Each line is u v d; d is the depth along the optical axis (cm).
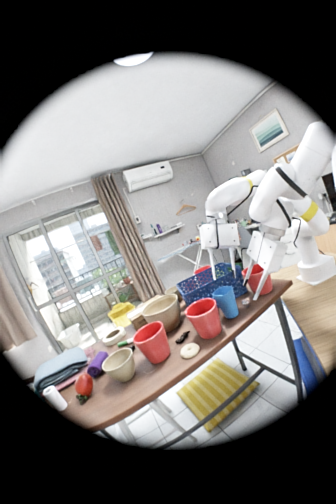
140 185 271.2
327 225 58.5
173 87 144.2
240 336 150.3
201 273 88.3
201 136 268.3
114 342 76.3
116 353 54.9
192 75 135.5
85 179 246.2
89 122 145.4
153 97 148.3
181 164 317.5
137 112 160.4
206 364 135.5
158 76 124.7
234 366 121.5
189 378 128.1
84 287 246.3
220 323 54.9
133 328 84.6
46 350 213.0
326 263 66.8
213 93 172.0
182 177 316.0
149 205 287.4
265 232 49.2
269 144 219.0
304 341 86.1
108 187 244.3
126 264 251.5
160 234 274.8
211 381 106.1
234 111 225.5
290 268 93.1
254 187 64.8
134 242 251.9
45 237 227.5
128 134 189.9
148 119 178.2
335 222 156.7
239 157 270.0
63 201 237.8
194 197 322.3
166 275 289.1
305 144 33.8
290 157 203.5
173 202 304.8
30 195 211.4
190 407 97.5
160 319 63.9
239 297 70.4
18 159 140.2
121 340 77.0
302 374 78.2
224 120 242.4
